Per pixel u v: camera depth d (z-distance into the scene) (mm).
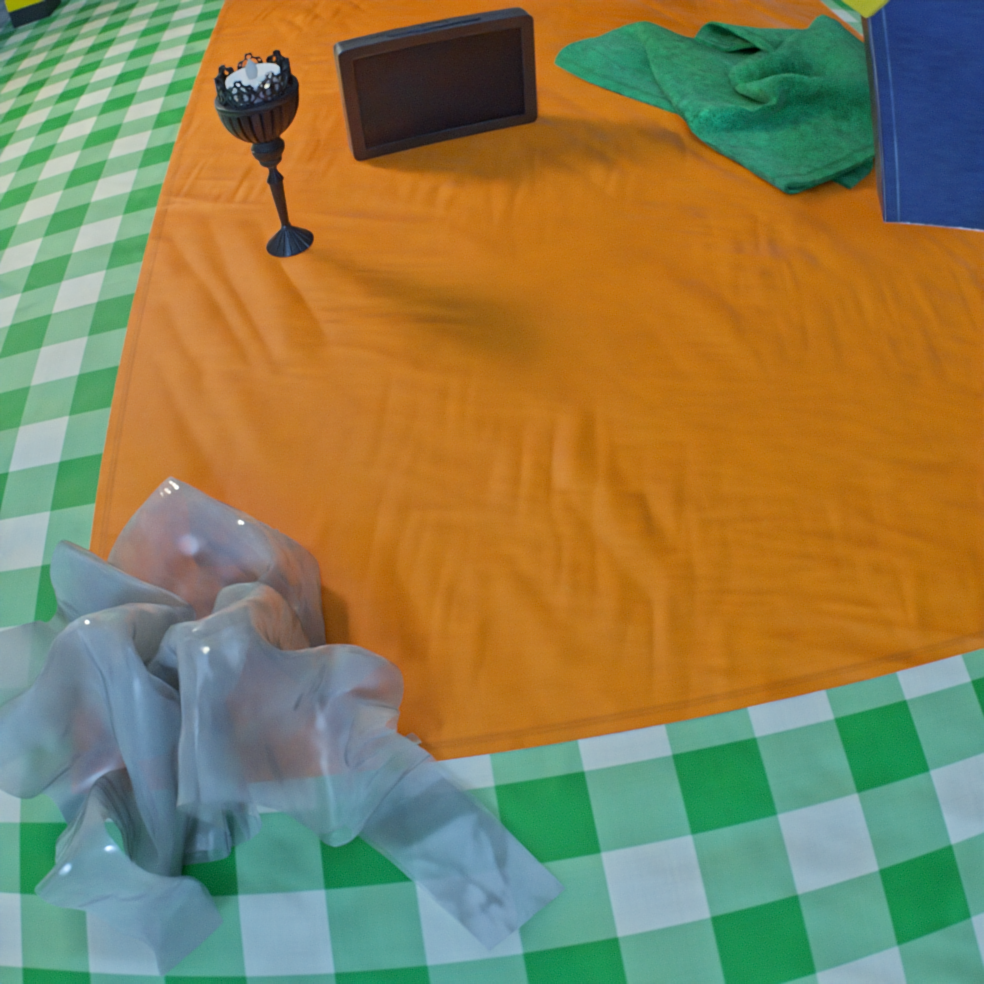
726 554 438
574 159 658
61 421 525
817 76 669
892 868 336
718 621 417
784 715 386
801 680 395
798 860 344
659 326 538
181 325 569
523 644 416
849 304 546
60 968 323
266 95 497
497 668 409
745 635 411
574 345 532
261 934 338
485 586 436
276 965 329
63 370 555
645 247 586
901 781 360
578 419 496
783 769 370
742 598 423
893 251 580
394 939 336
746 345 525
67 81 885
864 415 488
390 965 329
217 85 493
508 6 871
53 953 327
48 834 364
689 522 451
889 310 541
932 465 464
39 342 576
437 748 387
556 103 717
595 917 338
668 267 573
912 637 402
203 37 901
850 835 348
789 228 596
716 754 378
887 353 518
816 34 689
